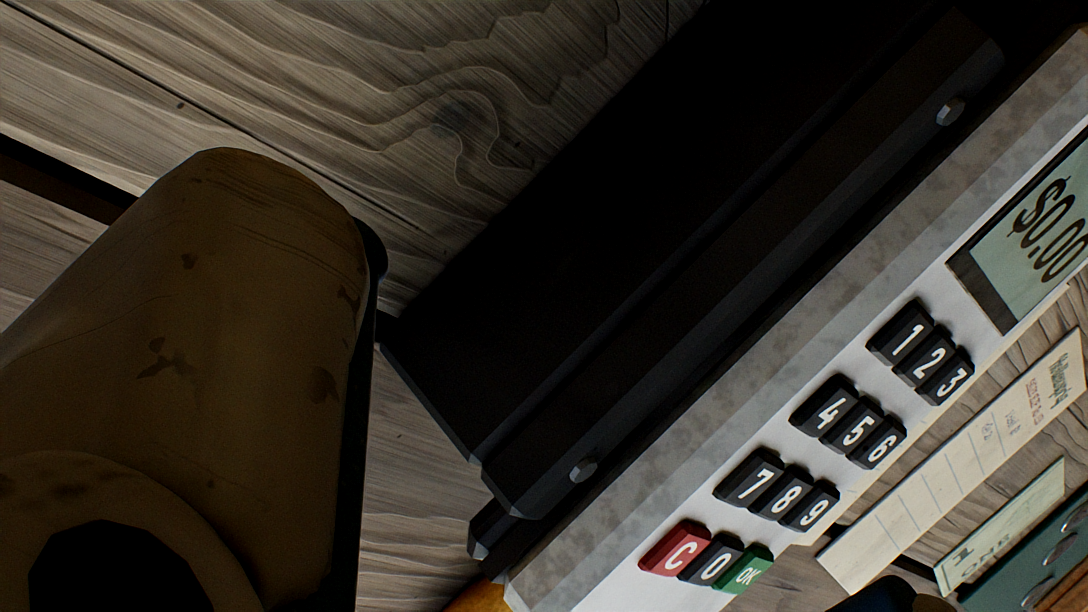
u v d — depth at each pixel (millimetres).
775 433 310
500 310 312
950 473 660
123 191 263
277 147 264
